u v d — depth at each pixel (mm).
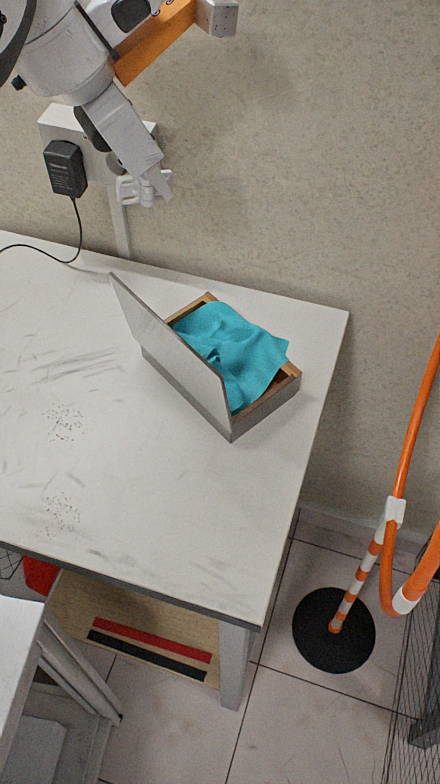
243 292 995
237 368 880
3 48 437
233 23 544
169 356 801
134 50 558
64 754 1218
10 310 976
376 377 1108
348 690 1414
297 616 1494
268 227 918
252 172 852
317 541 1605
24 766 1120
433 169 769
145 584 740
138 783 1320
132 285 1004
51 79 522
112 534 775
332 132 771
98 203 986
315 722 1380
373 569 1564
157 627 1316
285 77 736
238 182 872
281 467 824
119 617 1328
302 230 903
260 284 1016
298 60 716
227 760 1341
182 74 773
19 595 1351
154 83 794
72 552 762
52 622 815
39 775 1113
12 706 720
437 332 978
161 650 1291
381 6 648
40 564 1381
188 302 984
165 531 776
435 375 953
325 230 891
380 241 876
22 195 1025
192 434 852
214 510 791
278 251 948
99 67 526
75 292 996
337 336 944
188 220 956
